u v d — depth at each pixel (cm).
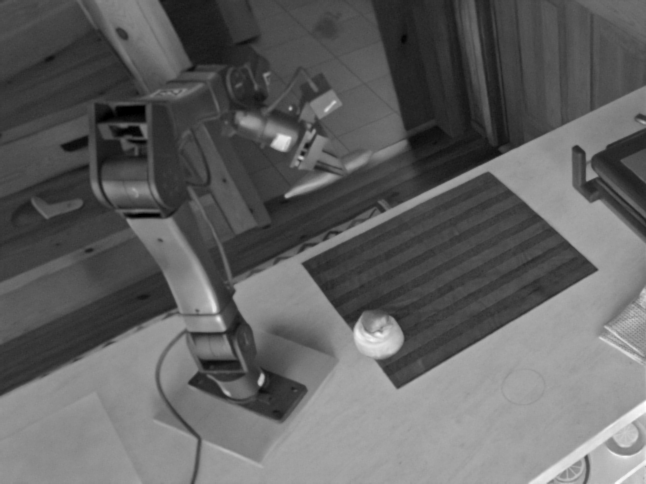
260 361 113.7
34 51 250.1
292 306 122.7
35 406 110.5
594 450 148.8
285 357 114.2
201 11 295.7
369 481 102.1
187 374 114.0
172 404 108.8
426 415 108.8
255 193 254.5
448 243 131.7
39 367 226.1
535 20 230.5
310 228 264.5
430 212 137.0
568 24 216.5
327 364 113.2
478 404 110.0
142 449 105.6
